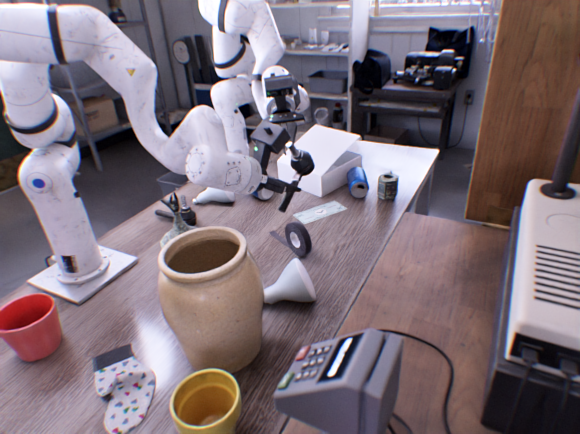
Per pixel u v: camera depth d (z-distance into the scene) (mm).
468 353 628
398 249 865
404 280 780
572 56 687
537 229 596
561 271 515
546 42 692
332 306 917
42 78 827
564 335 437
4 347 870
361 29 3376
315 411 447
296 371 487
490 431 524
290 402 461
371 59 3137
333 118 3776
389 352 431
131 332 884
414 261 828
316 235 1165
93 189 3370
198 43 4040
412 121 3773
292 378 478
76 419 717
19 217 3029
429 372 603
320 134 1472
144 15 3796
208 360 745
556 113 743
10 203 3233
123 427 694
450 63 3043
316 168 1350
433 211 2777
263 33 1142
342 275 1007
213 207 1340
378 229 1174
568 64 695
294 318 892
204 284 671
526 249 562
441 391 575
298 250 1072
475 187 889
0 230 2882
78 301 962
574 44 677
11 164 3423
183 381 654
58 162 908
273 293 911
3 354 854
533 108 754
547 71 714
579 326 439
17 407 745
